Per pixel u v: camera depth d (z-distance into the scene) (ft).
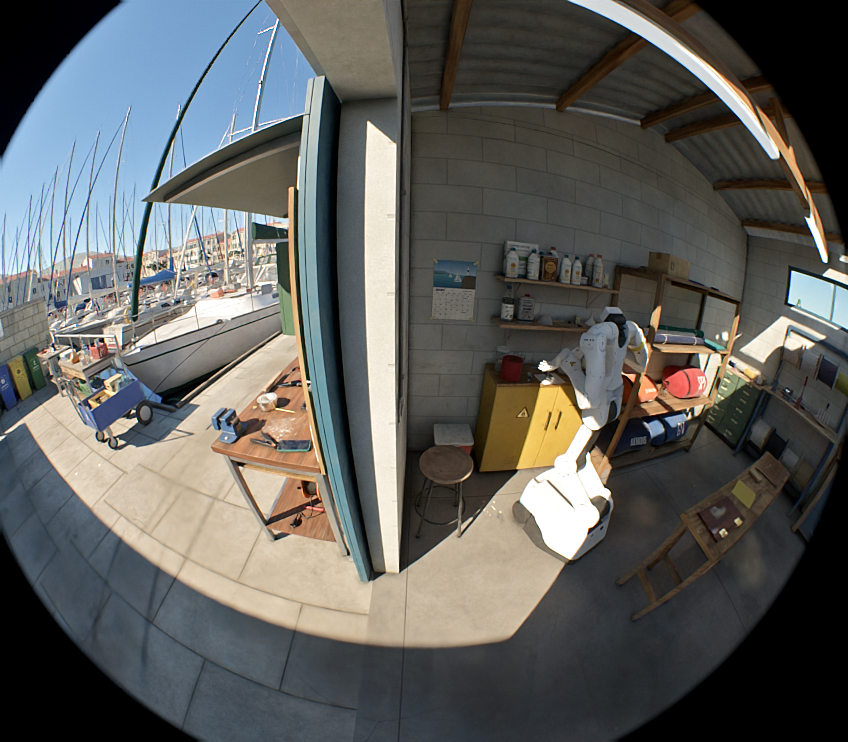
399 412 3.079
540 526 4.237
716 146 2.549
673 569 2.122
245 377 11.776
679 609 1.455
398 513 3.583
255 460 3.287
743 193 3.031
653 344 4.852
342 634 2.654
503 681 1.657
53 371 5.945
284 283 3.656
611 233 5.307
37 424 3.774
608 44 1.581
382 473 2.942
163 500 4.400
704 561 2.063
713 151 2.845
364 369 2.481
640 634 1.499
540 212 5.324
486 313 6.227
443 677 1.900
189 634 1.634
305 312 2.008
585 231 5.372
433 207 5.447
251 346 19.558
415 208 5.470
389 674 1.972
